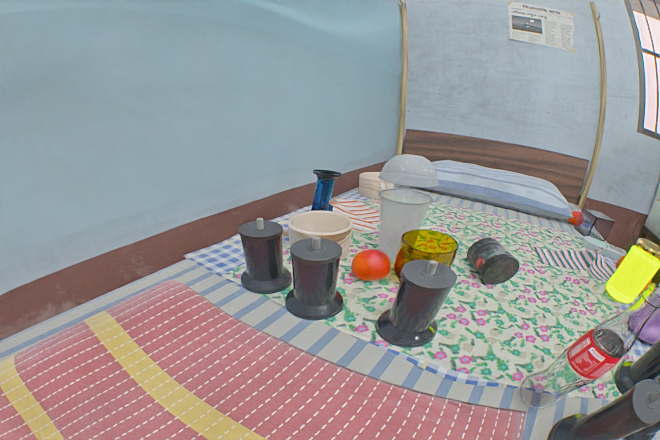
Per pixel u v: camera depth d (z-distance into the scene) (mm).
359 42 745
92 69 254
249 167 586
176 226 482
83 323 224
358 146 959
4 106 173
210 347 245
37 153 242
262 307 324
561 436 86
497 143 927
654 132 472
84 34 211
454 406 166
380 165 1179
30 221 257
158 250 462
